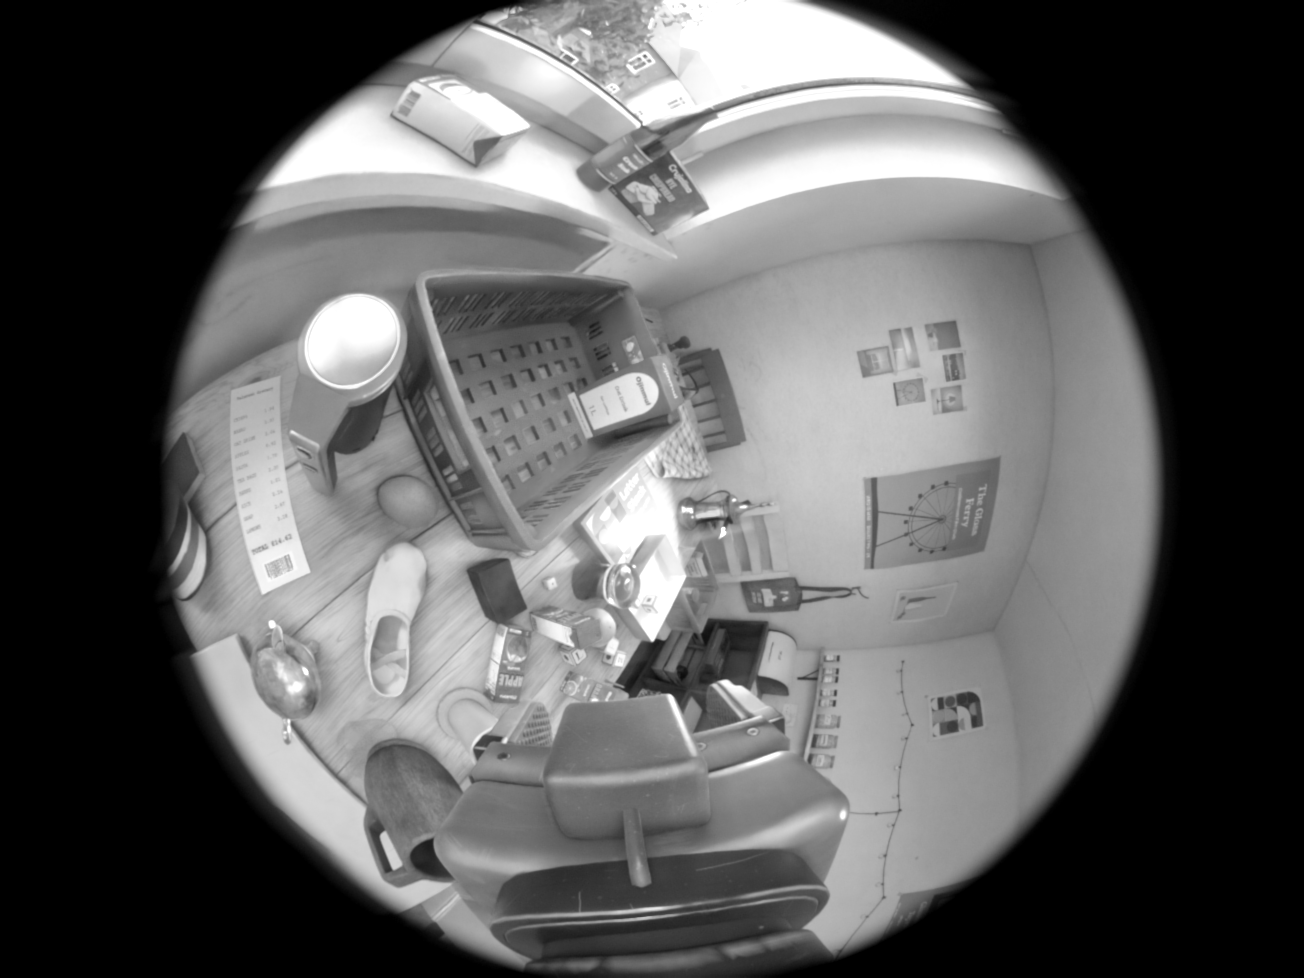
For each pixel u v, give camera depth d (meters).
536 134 0.164
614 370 0.631
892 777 0.588
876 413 0.872
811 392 0.959
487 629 0.332
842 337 0.813
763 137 0.260
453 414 0.203
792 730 1.116
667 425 0.546
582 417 0.524
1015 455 0.582
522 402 0.430
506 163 0.143
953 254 0.431
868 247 0.602
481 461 0.217
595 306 0.481
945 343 0.616
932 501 0.874
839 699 1.155
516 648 0.331
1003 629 0.740
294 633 0.102
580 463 0.523
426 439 0.272
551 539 0.272
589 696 0.378
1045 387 0.386
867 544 1.096
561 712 0.396
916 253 0.517
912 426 0.816
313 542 0.152
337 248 0.090
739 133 0.246
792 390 0.989
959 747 0.475
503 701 0.289
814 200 0.340
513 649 0.327
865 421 0.906
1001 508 0.687
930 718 0.728
